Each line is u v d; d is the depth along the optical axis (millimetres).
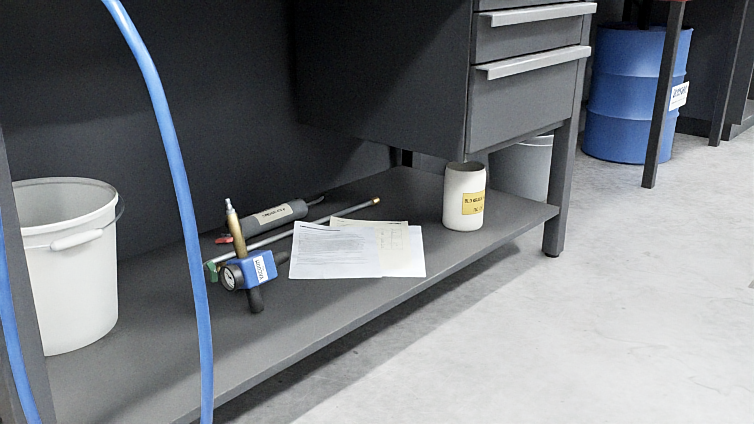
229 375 1186
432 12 1500
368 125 1716
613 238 2203
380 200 2014
